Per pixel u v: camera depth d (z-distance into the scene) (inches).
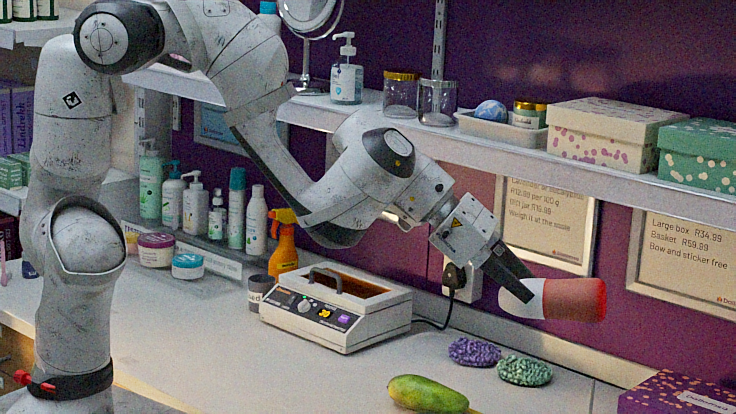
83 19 61.90
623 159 75.50
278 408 82.47
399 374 89.05
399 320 95.68
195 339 93.79
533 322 93.66
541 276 92.37
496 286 95.58
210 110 115.82
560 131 78.48
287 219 104.02
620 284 87.60
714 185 71.59
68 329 68.44
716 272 81.93
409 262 101.60
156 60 65.59
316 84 96.72
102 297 67.94
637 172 74.95
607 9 84.43
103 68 62.44
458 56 94.22
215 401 83.08
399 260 102.35
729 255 81.05
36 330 69.68
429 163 68.46
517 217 92.73
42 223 67.59
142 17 62.11
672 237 83.78
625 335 88.06
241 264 105.27
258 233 106.40
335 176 64.60
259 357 90.92
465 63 93.87
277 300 96.84
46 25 111.71
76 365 69.30
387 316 94.40
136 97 119.73
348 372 88.97
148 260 108.48
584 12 85.75
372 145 63.67
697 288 83.13
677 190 71.75
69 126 65.50
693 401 78.31
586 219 88.11
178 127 119.35
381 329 94.19
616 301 88.09
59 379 69.22
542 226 91.25
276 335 95.38
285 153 66.24
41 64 65.61
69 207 68.23
